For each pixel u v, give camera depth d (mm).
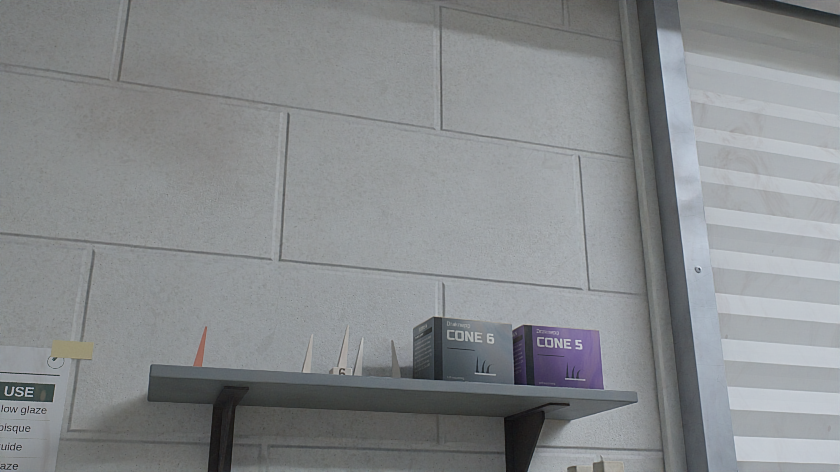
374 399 861
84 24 990
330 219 1006
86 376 862
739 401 1044
